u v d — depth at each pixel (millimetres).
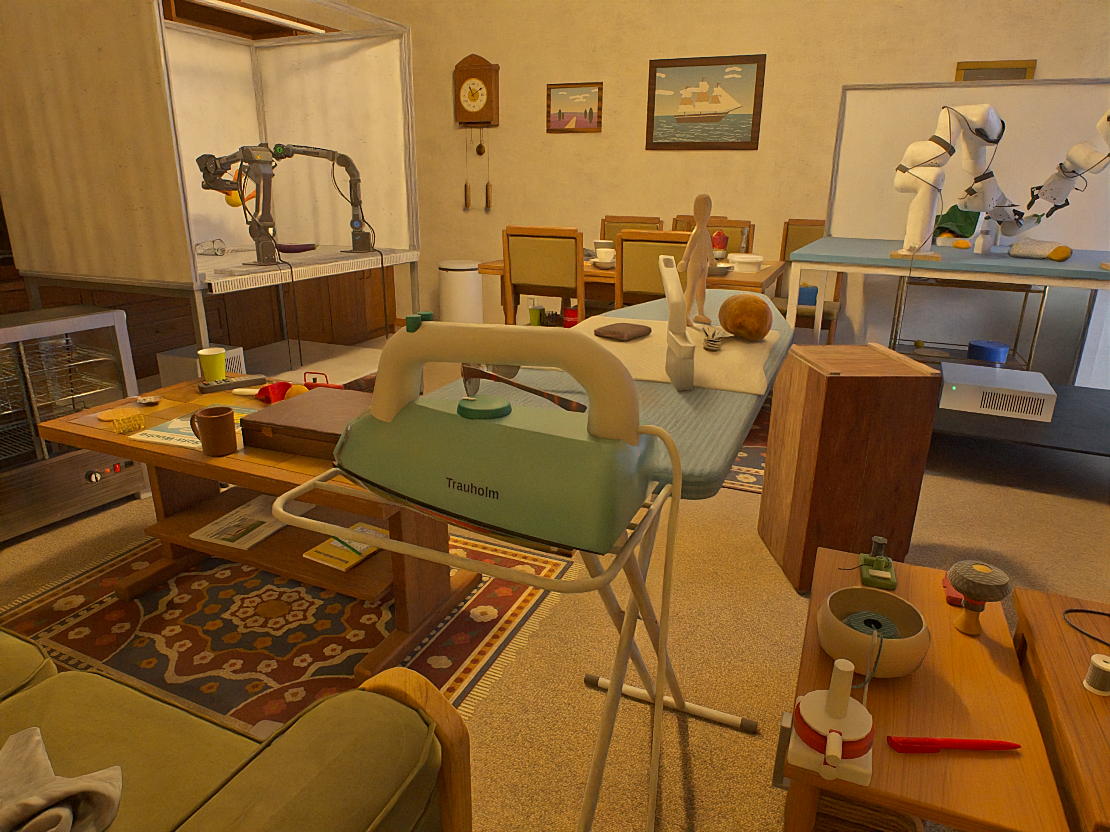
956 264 2490
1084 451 2507
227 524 1944
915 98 3370
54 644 1725
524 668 1686
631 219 4035
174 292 2449
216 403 1947
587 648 1763
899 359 1964
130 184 2351
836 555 1113
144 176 2322
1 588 1970
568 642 1785
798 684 822
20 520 2189
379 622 1844
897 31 3786
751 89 4154
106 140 2349
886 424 1844
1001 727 754
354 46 3447
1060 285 2374
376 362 3624
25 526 2204
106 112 2307
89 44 2254
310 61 3570
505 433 493
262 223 2683
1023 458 3049
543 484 468
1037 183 3244
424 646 1751
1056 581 2079
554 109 4663
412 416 536
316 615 1869
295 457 1572
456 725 744
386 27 3312
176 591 1965
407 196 3579
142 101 2233
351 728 672
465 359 509
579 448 466
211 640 1757
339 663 1682
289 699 1560
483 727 1499
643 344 1050
